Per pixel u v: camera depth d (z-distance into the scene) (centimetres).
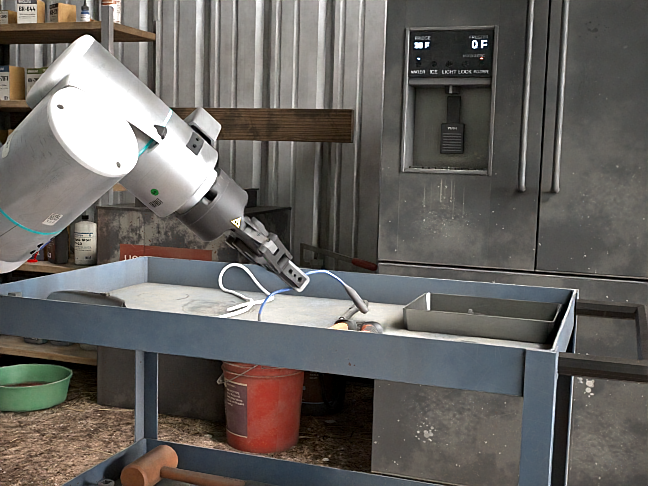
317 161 378.9
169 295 135.6
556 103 223.2
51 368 354.4
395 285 132.9
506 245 235.9
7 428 306.0
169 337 97.9
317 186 380.2
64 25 345.1
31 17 362.0
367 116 367.9
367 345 89.7
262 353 94.0
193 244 315.7
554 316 120.8
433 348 87.3
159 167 88.0
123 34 355.5
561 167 229.0
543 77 228.5
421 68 239.4
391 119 243.8
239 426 288.9
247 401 286.0
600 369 84.3
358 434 310.3
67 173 77.6
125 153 80.8
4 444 289.5
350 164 372.5
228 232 97.0
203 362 318.8
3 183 80.0
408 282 132.1
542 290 125.3
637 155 222.2
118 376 332.3
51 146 76.6
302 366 92.5
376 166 368.6
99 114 80.7
